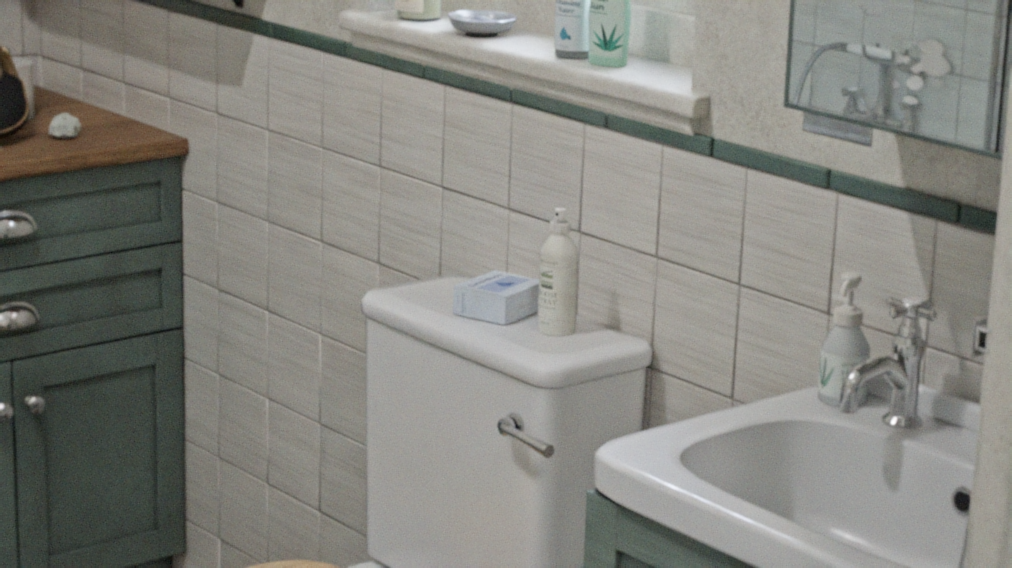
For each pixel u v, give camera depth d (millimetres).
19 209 3662
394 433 3125
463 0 3360
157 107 3875
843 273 2590
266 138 3622
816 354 2740
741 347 2840
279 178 3610
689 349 2916
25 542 3810
